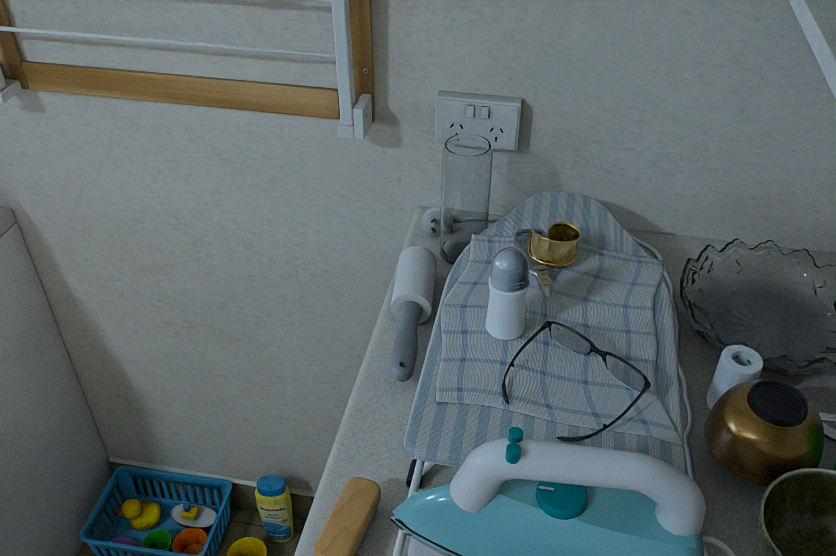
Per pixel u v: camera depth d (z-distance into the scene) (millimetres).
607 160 1116
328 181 1232
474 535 646
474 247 1002
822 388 929
